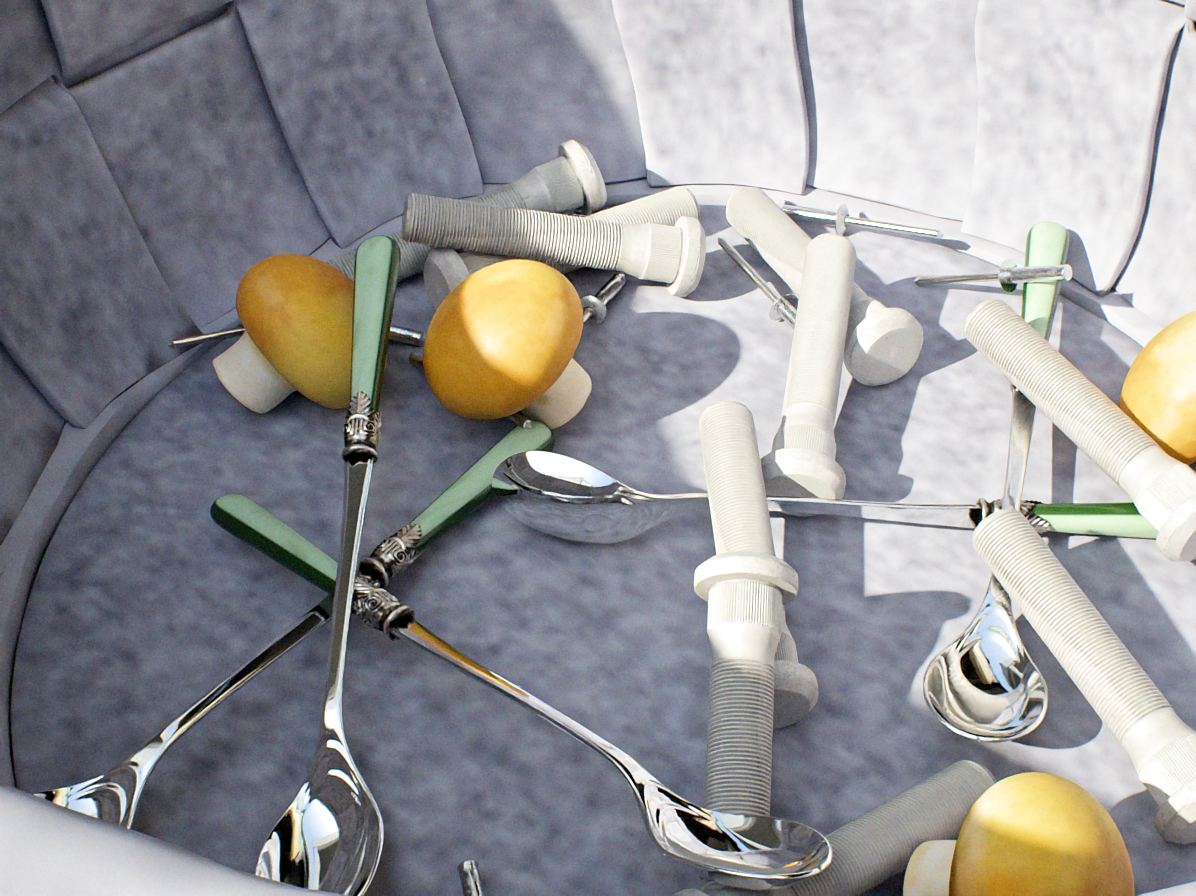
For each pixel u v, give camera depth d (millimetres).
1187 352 490
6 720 461
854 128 604
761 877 374
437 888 425
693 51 602
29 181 521
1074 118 568
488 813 439
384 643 478
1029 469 518
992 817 382
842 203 605
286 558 476
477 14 592
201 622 485
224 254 577
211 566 499
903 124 598
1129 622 477
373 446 485
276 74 569
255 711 463
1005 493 490
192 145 562
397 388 549
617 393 545
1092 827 383
